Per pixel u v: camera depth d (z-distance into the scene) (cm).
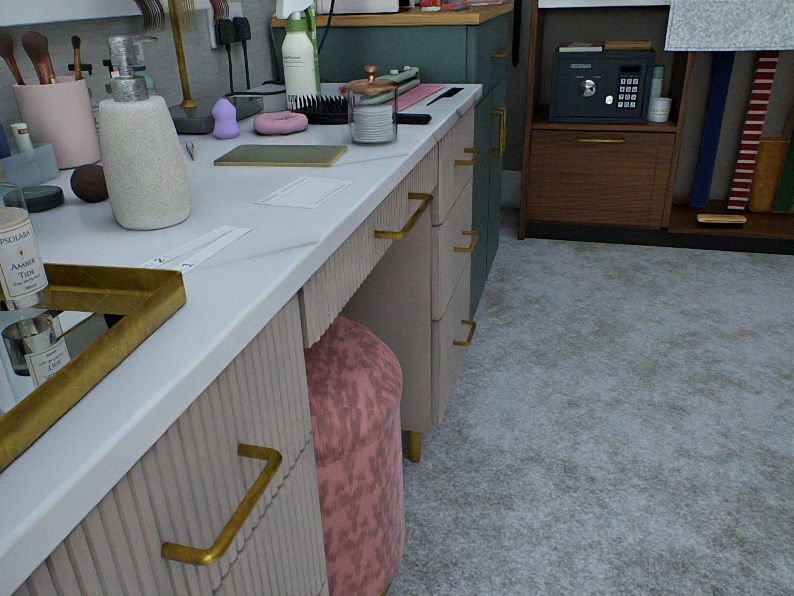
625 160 243.5
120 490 36.0
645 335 193.7
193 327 44.1
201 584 45.8
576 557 120.5
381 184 75.3
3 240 41.3
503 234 273.7
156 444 39.0
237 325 44.9
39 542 29.0
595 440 150.6
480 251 188.5
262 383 52.2
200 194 72.6
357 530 98.2
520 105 286.8
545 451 147.7
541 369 178.6
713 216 246.9
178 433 41.5
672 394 166.2
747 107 260.8
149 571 39.4
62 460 32.0
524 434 153.4
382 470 99.1
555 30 267.4
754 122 237.7
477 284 188.9
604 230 259.3
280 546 59.0
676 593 112.9
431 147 99.0
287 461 58.6
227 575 49.4
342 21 151.1
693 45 219.4
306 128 104.2
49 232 62.6
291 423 59.0
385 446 98.3
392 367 101.7
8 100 89.0
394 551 109.1
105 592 35.8
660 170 241.2
